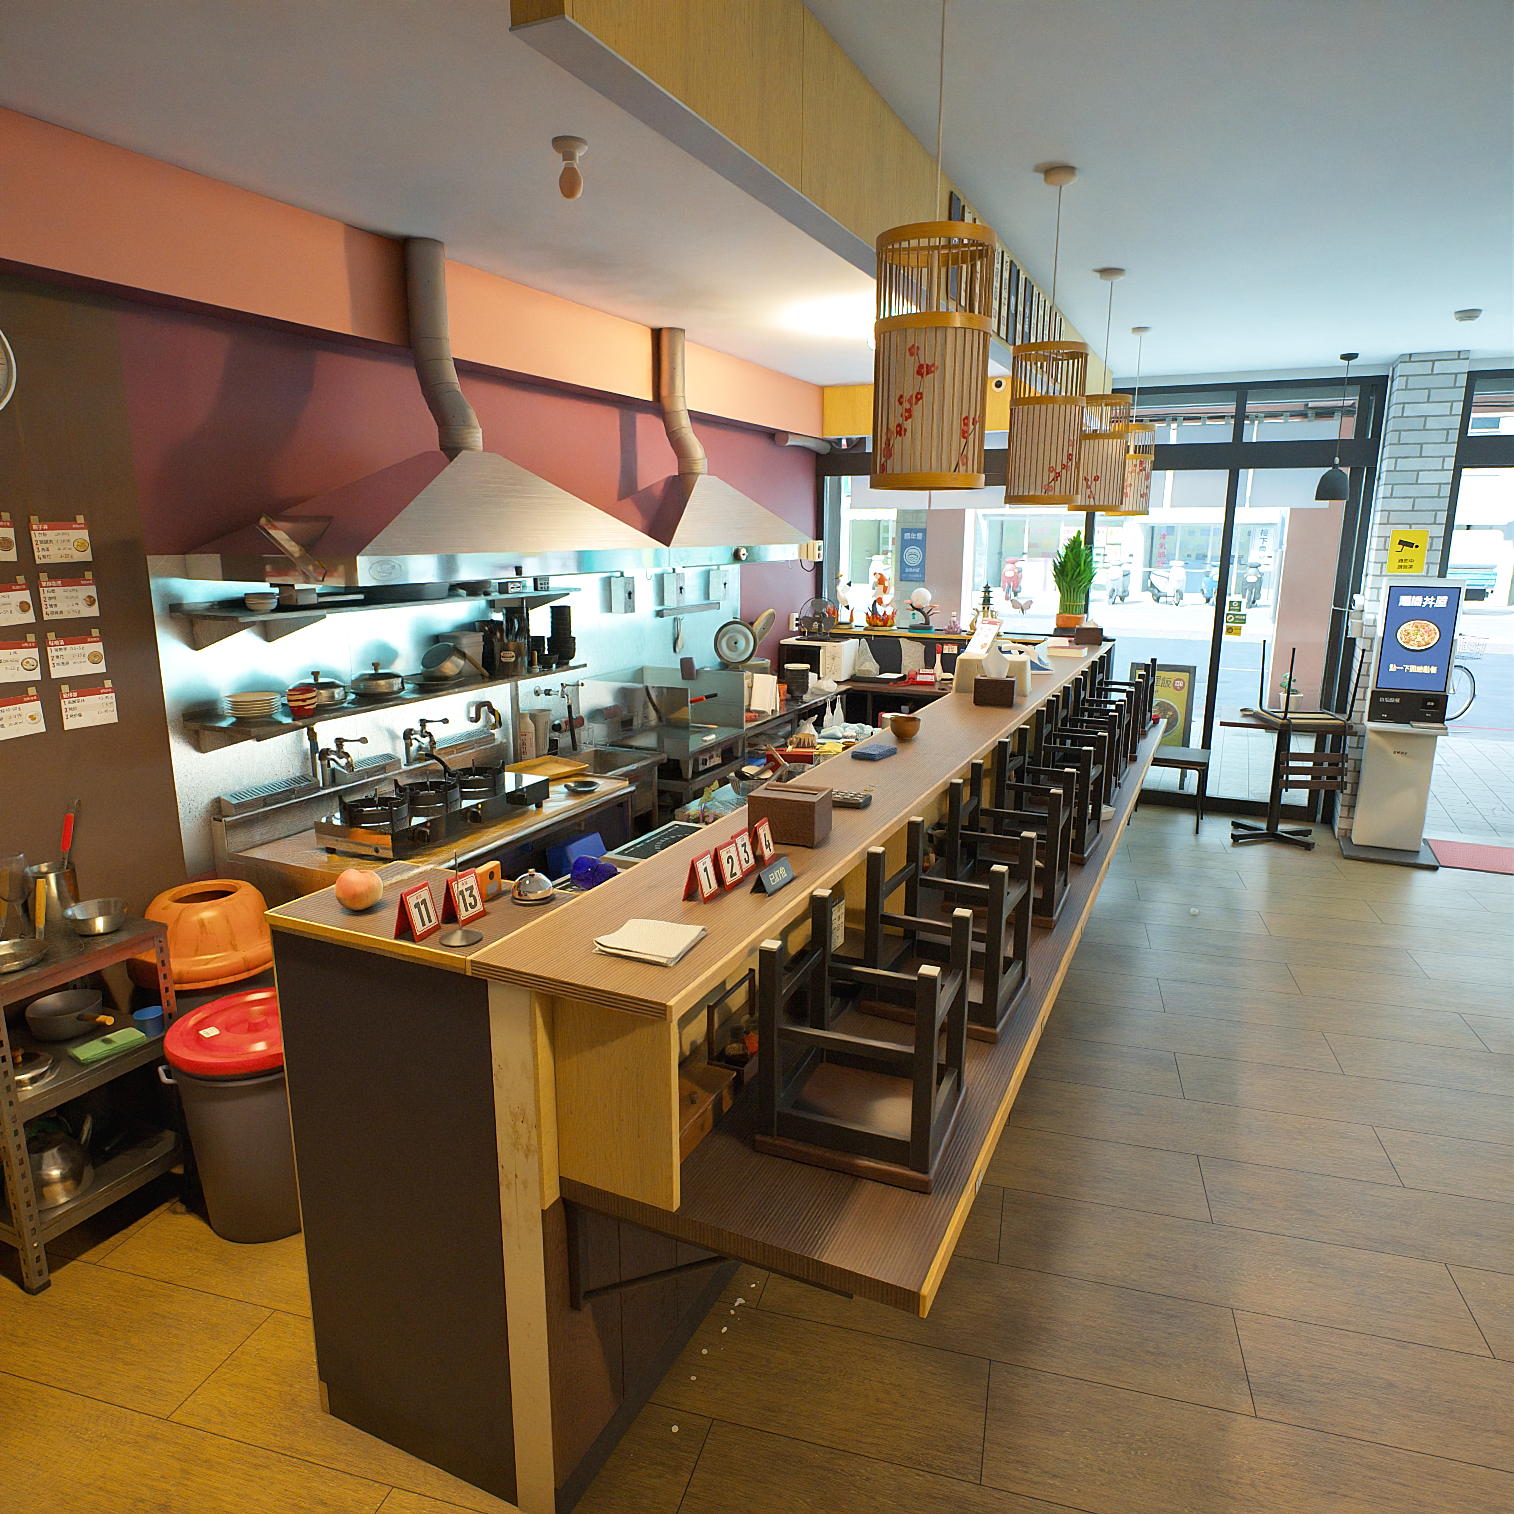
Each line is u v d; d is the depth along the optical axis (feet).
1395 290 13.465
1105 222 10.563
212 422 10.184
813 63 6.393
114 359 9.256
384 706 11.321
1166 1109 10.760
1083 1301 8.074
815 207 6.625
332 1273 6.672
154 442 9.667
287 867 10.210
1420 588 18.246
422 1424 6.582
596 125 8.090
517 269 12.613
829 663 22.678
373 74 7.199
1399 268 12.341
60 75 7.242
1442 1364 7.481
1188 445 20.913
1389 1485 6.529
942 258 6.222
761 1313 7.932
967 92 7.443
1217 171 9.049
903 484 5.929
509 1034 5.579
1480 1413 7.066
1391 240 11.160
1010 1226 8.939
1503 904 16.750
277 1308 7.957
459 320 12.398
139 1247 8.622
